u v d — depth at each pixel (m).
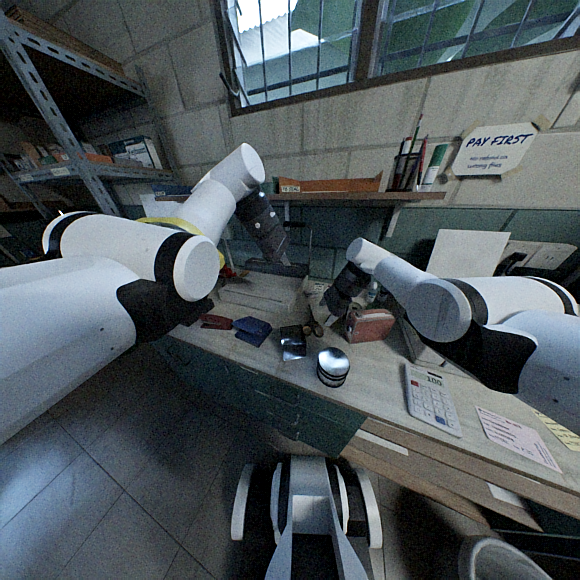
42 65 0.537
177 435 0.898
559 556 0.476
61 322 0.086
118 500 0.701
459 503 0.637
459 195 0.540
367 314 0.498
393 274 0.290
